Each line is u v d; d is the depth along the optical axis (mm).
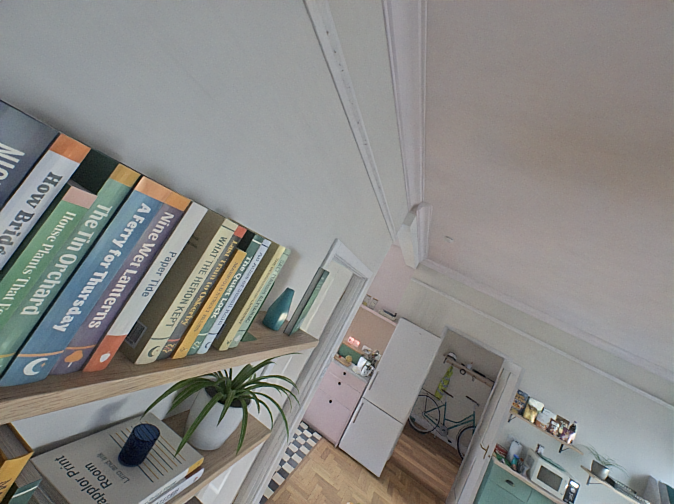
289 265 1082
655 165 1073
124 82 419
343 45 824
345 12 773
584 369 3886
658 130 949
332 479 3104
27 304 265
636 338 3089
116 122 430
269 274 608
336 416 3791
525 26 861
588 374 3861
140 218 319
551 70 942
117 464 571
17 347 273
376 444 3600
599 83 906
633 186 1215
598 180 1282
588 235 1725
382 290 4746
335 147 1020
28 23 322
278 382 2125
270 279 629
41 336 283
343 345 4396
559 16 797
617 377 3788
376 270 2477
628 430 3617
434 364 6359
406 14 971
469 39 983
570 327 3999
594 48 826
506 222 2099
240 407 839
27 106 347
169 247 371
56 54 350
